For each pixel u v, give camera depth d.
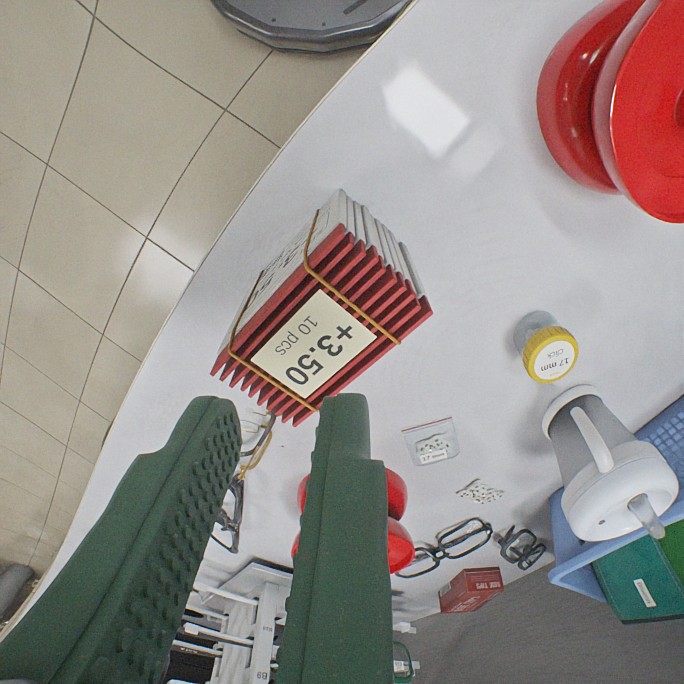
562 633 0.395
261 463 0.322
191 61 0.788
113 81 0.797
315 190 0.202
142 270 1.117
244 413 0.290
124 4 0.706
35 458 1.721
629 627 0.350
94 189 0.964
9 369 1.358
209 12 0.722
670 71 0.114
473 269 0.225
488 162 0.190
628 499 0.194
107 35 0.738
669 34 0.106
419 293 0.159
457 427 0.297
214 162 0.949
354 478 0.065
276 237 0.216
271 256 0.223
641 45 0.108
